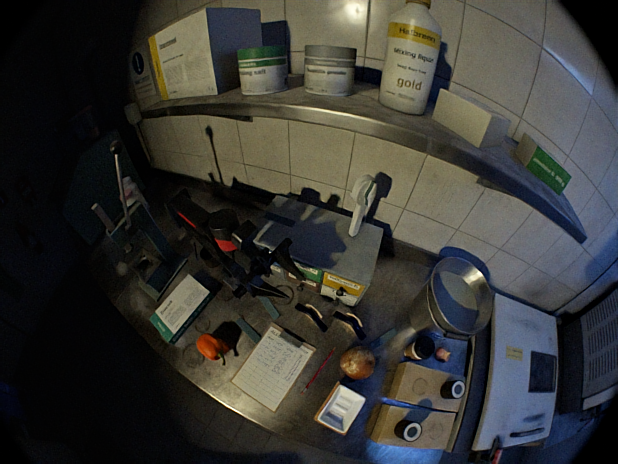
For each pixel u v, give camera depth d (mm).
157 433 827
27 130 549
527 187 147
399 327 585
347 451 361
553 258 366
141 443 729
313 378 498
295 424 419
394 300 644
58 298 1343
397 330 580
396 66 186
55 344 996
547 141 213
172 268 706
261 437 932
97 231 789
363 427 404
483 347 481
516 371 365
